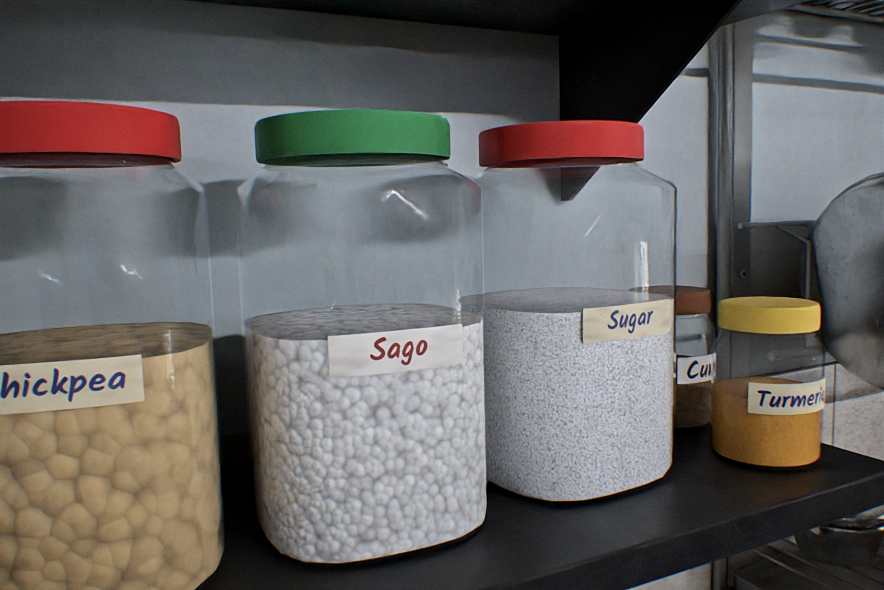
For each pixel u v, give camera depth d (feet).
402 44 1.707
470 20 1.704
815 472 1.464
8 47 1.358
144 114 1.012
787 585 2.262
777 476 1.450
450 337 1.144
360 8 1.578
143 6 1.456
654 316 1.369
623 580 1.164
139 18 1.454
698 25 1.467
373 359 1.093
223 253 1.565
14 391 0.916
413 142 1.133
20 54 1.368
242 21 1.543
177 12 1.485
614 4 1.598
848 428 2.517
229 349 1.587
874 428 2.583
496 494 1.403
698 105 2.128
